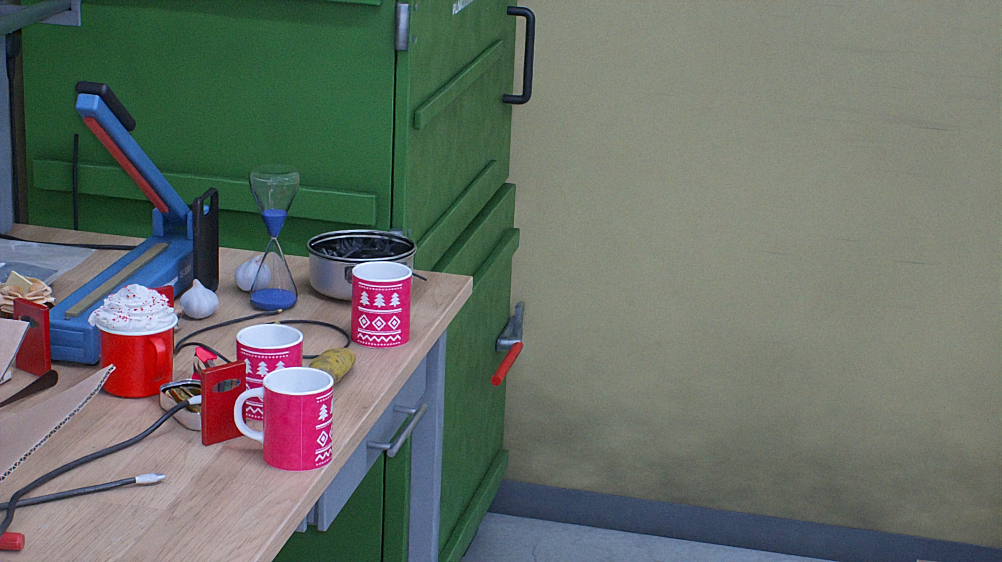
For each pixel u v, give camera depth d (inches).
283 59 115.63
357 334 99.61
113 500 80.96
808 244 146.86
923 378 148.13
